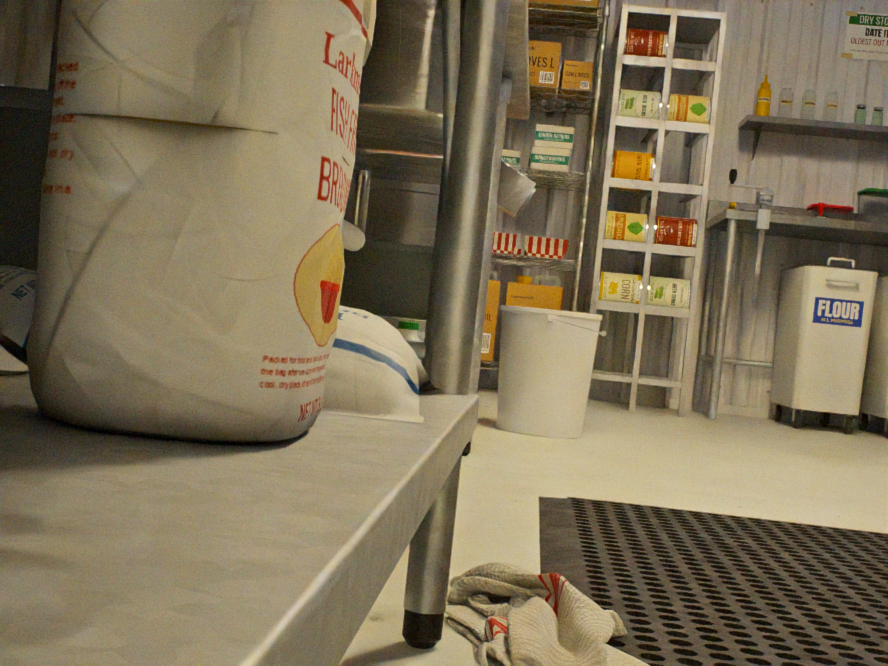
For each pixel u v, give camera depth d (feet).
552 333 11.357
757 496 8.512
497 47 3.686
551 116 18.869
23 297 3.168
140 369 1.817
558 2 17.381
